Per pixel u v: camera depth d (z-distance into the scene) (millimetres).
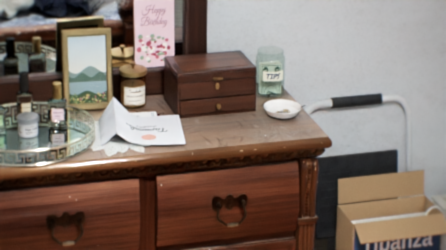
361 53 4238
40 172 3508
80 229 3608
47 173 3515
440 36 4301
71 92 3871
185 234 3709
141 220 3688
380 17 4223
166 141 3650
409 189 4200
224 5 4064
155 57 3991
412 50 4286
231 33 4095
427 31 4283
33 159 3517
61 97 3724
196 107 3841
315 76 4214
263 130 3764
